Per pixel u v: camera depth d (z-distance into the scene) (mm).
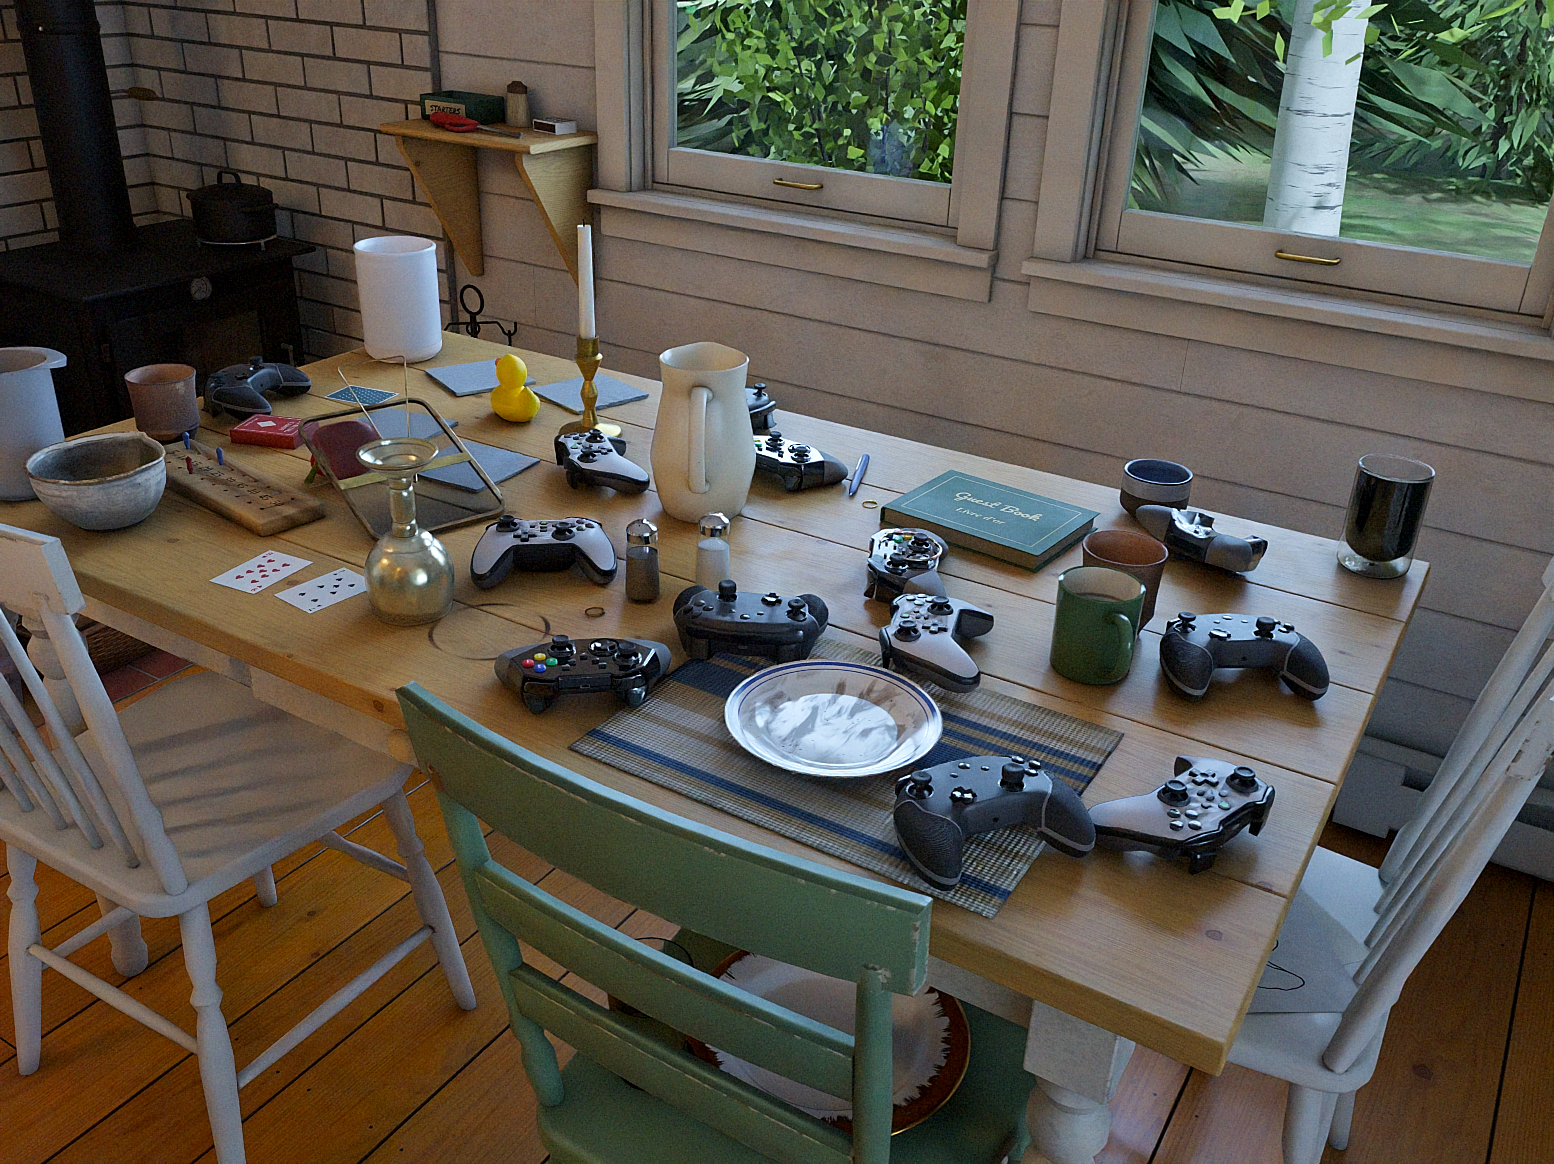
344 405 1945
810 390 2707
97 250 2995
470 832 1027
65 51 2825
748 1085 1001
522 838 932
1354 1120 1802
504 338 3094
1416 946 1182
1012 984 969
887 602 1436
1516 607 2151
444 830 2297
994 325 2445
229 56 3189
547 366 2137
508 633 1359
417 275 2069
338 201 3176
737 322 2738
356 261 2070
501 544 1449
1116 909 1010
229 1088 1565
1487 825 1104
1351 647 1389
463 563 1498
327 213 3210
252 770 1665
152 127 3444
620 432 1864
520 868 2214
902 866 1044
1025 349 2430
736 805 1108
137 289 2772
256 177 3297
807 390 2709
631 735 1196
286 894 2138
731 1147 1183
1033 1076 1266
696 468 1514
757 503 1675
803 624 1302
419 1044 1868
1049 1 2187
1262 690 1305
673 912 867
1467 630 2204
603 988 998
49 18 2790
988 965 974
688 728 1209
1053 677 1315
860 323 2589
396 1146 1716
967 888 1023
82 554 1488
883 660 1294
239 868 1511
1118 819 1055
